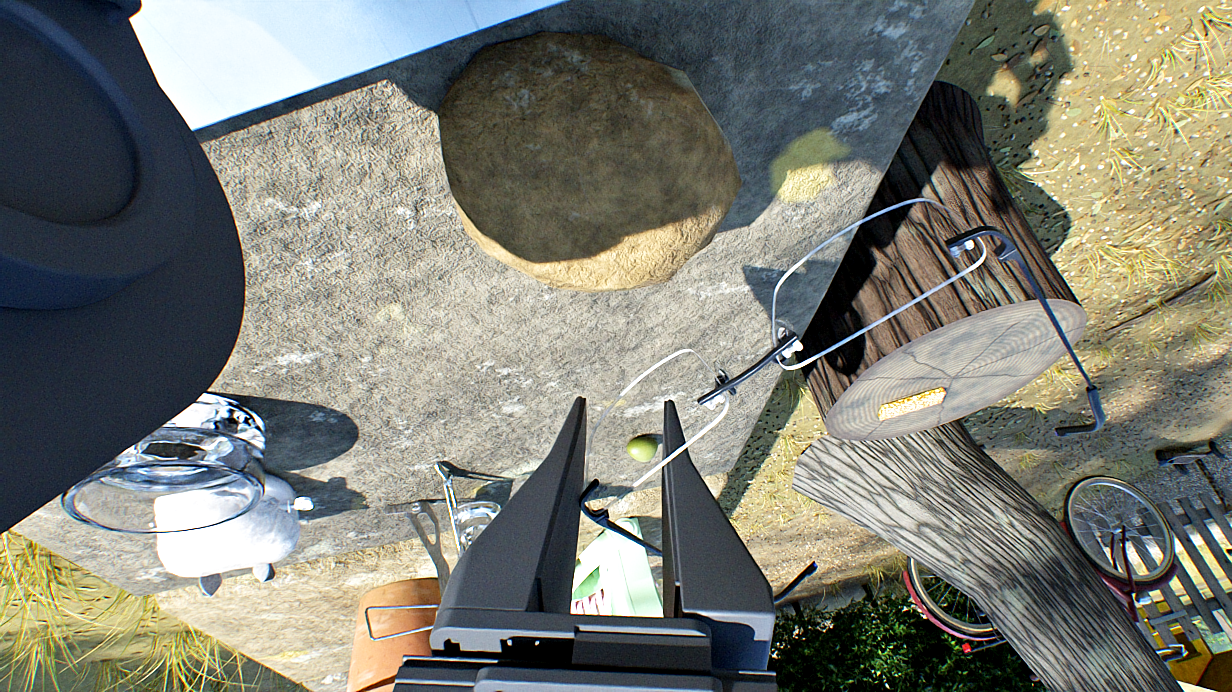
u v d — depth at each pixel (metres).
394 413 0.384
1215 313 2.725
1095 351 2.731
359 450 0.407
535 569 0.170
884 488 2.630
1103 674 2.279
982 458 2.593
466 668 0.157
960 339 1.176
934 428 2.659
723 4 0.229
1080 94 1.453
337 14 0.186
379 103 0.227
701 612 0.161
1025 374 1.393
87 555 0.429
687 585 0.167
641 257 0.236
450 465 0.453
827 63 0.260
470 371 0.369
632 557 0.611
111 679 2.795
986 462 2.583
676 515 0.185
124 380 0.074
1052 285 1.159
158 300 0.082
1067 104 1.468
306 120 0.225
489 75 0.212
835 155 0.303
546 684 0.146
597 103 0.211
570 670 0.149
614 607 0.642
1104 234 1.977
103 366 0.072
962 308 1.120
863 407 1.319
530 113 0.210
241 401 0.340
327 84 0.217
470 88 0.213
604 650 0.154
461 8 0.193
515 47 0.217
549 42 0.218
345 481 0.434
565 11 0.217
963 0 0.252
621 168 0.217
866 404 1.310
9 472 0.061
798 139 0.289
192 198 0.082
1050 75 1.386
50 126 0.071
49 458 0.064
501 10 0.196
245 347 0.308
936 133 1.286
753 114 0.272
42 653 2.398
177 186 0.080
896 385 1.271
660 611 0.583
